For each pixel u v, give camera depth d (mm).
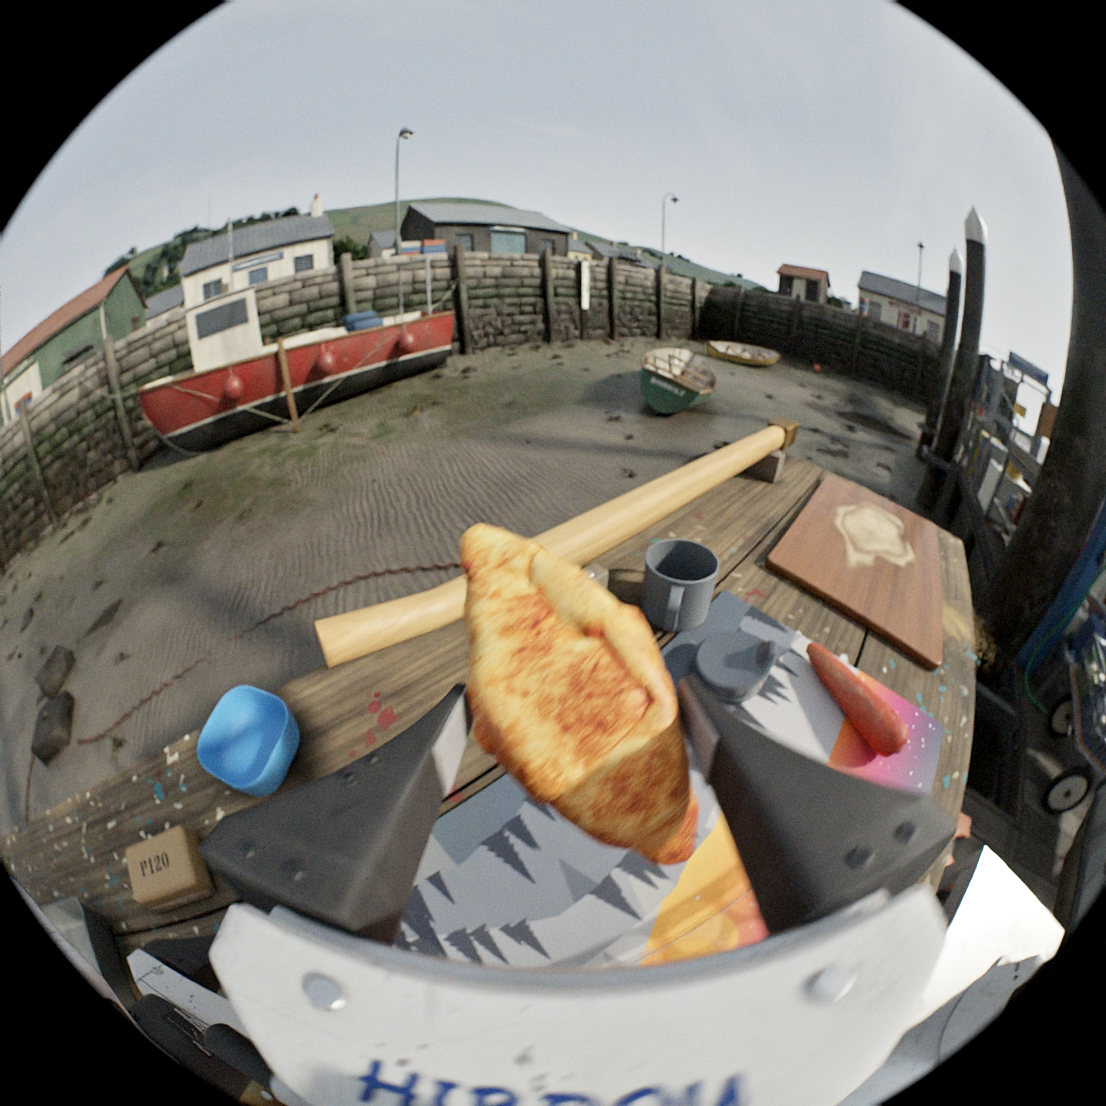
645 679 103
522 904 183
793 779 61
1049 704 661
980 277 1981
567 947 156
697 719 97
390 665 361
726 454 579
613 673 105
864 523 559
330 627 249
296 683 329
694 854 208
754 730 82
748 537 547
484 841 223
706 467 535
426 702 328
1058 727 499
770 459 689
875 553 486
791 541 514
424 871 197
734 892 177
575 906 182
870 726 244
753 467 728
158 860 106
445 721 97
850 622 391
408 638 293
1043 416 1099
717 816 231
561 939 161
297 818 51
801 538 520
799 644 368
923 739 238
